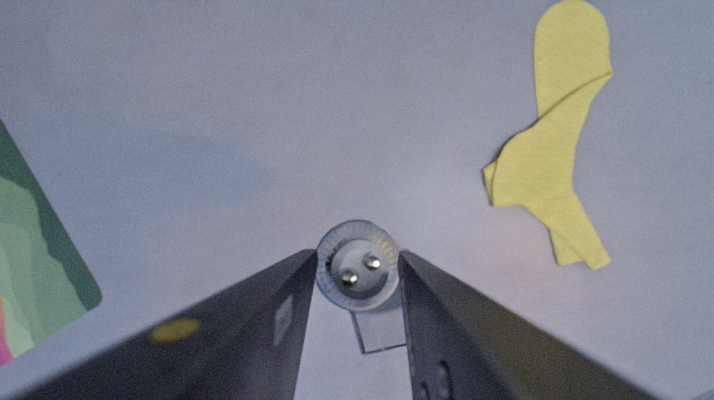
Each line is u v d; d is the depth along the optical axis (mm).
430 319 63
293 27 314
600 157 291
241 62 321
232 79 322
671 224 288
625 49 285
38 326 358
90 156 342
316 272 116
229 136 326
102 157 341
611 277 295
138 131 335
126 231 342
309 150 318
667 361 294
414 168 308
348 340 323
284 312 66
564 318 301
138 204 339
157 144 334
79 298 351
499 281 306
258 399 51
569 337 302
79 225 348
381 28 305
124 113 336
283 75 317
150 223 339
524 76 294
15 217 354
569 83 289
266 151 322
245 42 319
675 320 291
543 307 303
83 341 354
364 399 325
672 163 285
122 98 335
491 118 299
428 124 305
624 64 285
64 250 350
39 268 354
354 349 323
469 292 62
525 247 302
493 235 304
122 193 341
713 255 286
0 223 356
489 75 297
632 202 290
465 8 297
